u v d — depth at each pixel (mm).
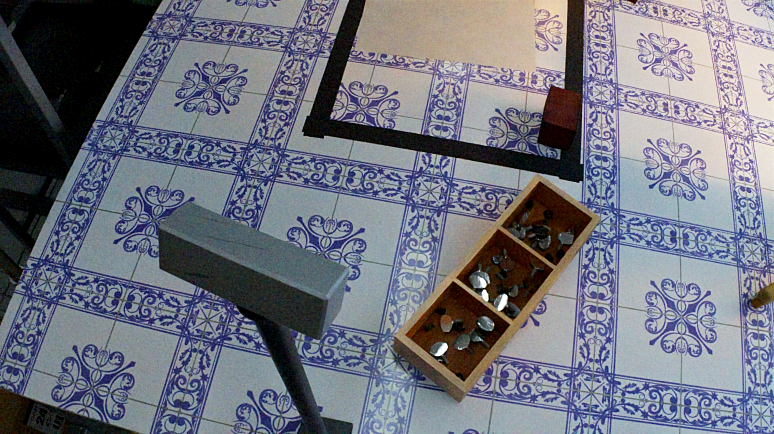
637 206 886
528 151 925
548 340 786
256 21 1042
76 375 740
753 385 758
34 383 731
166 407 728
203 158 902
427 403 744
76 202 861
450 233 855
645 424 734
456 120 948
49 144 1161
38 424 1105
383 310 799
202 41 1017
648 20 1082
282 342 368
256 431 720
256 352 767
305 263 286
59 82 1240
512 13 1069
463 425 732
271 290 280
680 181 911
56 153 1115
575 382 760
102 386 735
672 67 1027
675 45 1054
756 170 928
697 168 924
